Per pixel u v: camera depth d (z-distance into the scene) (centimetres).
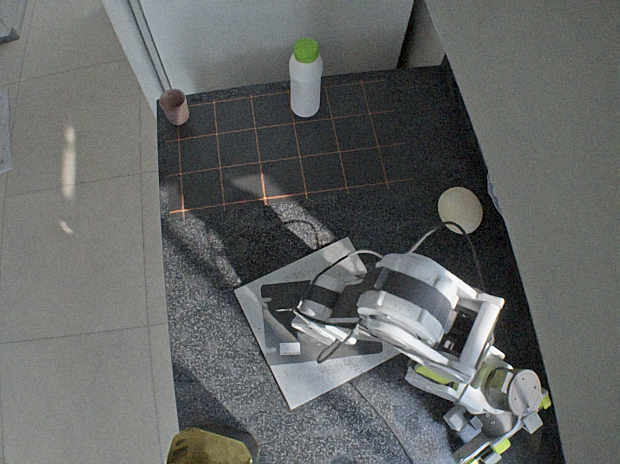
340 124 87.2
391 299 39.6
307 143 85.7
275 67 106.3
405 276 40.1
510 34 13.4
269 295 74.2
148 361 157.9
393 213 81.3
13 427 147.4
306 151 85.1
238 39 95.5
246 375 71.6
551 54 11.6
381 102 89.2
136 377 155.8
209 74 104.4
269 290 74.5
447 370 42.1
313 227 80.2
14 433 146.7
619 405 10.5
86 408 151.4
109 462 145.4
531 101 13.1
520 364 72.7
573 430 12.8
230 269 77.3
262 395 70.6
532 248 14.4
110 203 178.0
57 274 167.6
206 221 80.2
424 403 70.5
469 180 83.9
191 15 86.7
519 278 74.0
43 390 152.7
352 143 85.8
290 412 69.8
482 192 83.1
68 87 197.2
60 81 198.4
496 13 14.0
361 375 70.8
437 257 78.7
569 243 12.3
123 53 203.8
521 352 73.3
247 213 80.8
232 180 82.7
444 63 90.5
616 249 10.3
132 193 179.6
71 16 212.7
